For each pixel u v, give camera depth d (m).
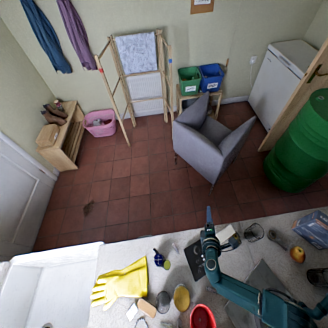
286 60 1.837
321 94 1.385
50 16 1.635
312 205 1.738
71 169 2.188
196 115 1.649
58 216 1.845
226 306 0.637
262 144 2.066
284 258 0.722
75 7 1.610
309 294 0.649
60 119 1.999
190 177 2.025
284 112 1.647
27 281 0.879
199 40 1.992
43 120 2.014
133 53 1.776
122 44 1.694
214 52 2.126
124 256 0.766
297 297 0.646
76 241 1.681
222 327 0.611
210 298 0.661
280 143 1.710
